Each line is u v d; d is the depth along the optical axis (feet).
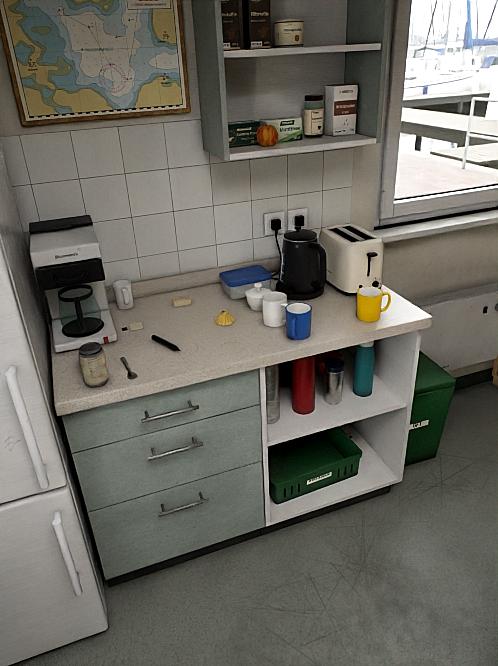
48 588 4.979
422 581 6.026
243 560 6.381
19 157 5.268
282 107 5.959
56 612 5.155
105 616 5.472
